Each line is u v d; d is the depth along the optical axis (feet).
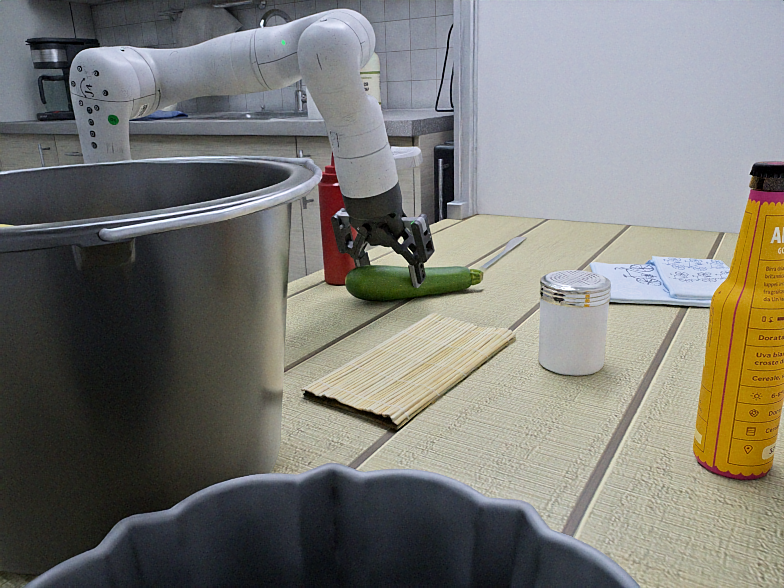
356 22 2.278
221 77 2.426
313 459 1.674
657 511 1.422
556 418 1.831
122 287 1.069
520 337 2.424
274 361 1.459
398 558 1.069
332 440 1.762
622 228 4.127
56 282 1.019
